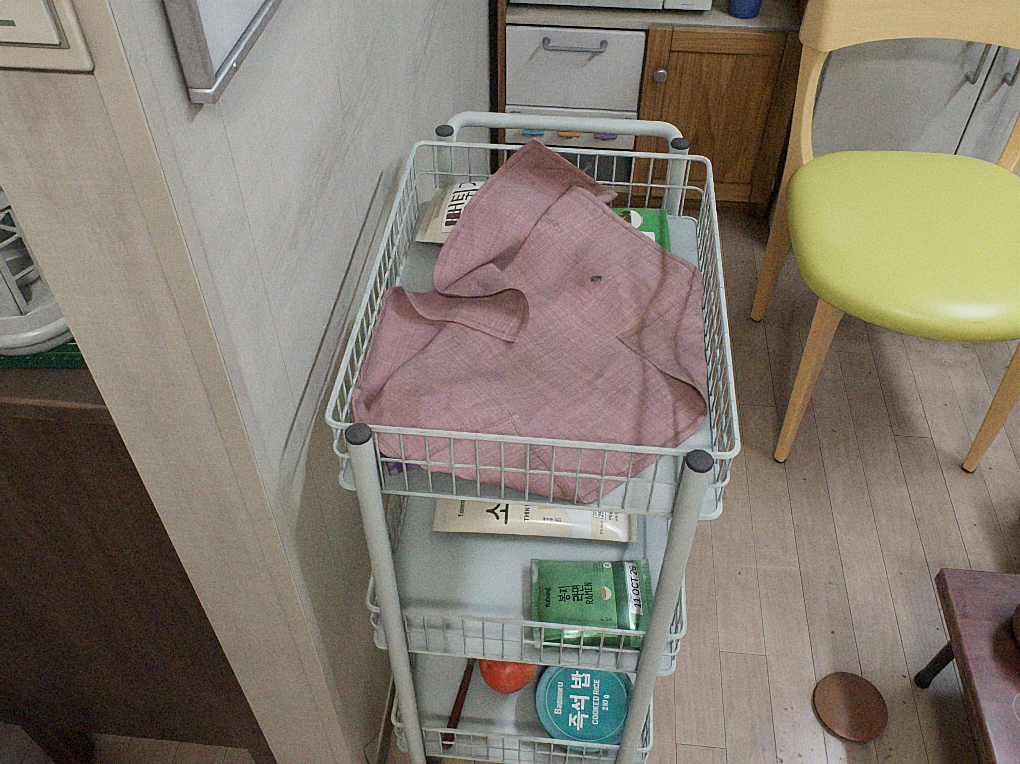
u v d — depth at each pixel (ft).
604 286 3.086
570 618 3.259
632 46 6.475
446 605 3.405
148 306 1.901
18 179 1.693
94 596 3.006
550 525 3.557
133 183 1.665
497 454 2.572
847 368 6.273
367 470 2.402
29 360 2.306
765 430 5.874
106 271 1.840
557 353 2.968
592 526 3.557
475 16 5.788
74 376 2.281
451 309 3.064
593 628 3.035
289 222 2.400
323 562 3.011
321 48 2.569
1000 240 4.770
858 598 5.013
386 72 3.402
